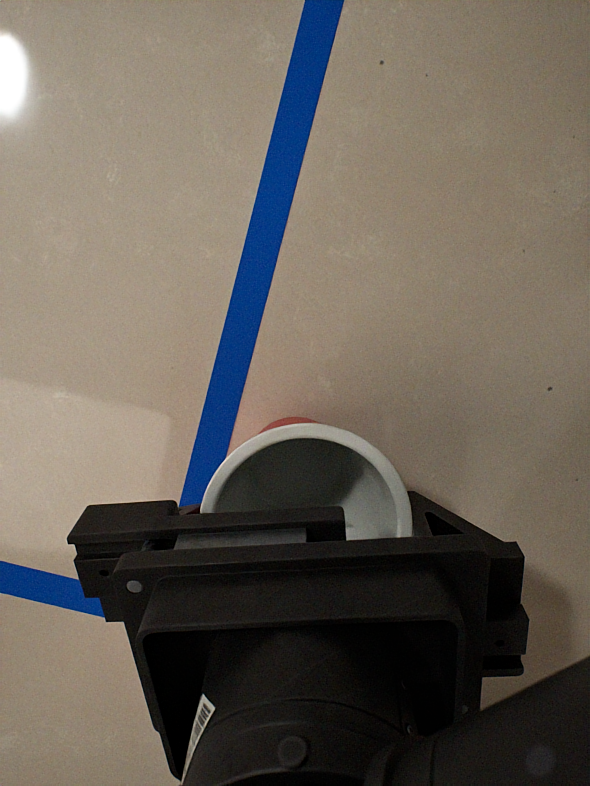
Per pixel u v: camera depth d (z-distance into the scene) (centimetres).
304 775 10.4
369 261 28.1
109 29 26.2
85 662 30.6
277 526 16.6
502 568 17.9
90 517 17.7
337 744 10.9
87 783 31.6
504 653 18.4
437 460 29.7
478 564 14.8
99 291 27.9
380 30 26.6
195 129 27.0
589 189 28.0
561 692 7.9
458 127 27.4
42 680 30.6
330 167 27.4
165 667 15.6
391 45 26.8
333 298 28.3
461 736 8.5
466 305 28.6
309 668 12.4
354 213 27.8
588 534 30.6
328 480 29.0
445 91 27.1
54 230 27.4
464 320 28.7
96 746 31.3
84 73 26.4
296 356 28.7
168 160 27.1
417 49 26.8
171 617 13.9
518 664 18.7
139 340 28.3
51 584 29.9
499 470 29.9
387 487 20.3
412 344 28.8
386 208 27.8
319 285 28.2
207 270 27.9
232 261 27.9
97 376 28.4
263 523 16.5
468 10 26.7
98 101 26.6
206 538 16.5
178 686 16.7
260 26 26.4
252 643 13.5
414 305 28.5
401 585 14.2
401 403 29.2
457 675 14.0
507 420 29.5
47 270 27.6
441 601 13.5
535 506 30.3
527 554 30.6
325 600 13.9
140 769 31.6
